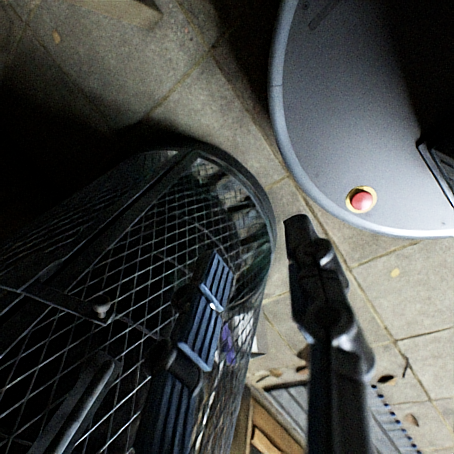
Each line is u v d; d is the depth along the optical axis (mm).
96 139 785
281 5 343
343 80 361
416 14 313
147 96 687
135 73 666
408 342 884
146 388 311
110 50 653
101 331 318
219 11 564
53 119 786
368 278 799
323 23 337
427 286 766
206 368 111
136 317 356
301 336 990
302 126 402
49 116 784
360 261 778
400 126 372
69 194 916
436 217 421
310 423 58
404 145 382
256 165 710
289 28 348
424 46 325
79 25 642
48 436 191
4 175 780
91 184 534
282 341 1028
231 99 644
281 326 989
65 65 698
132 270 407
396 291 799
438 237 439
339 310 74
